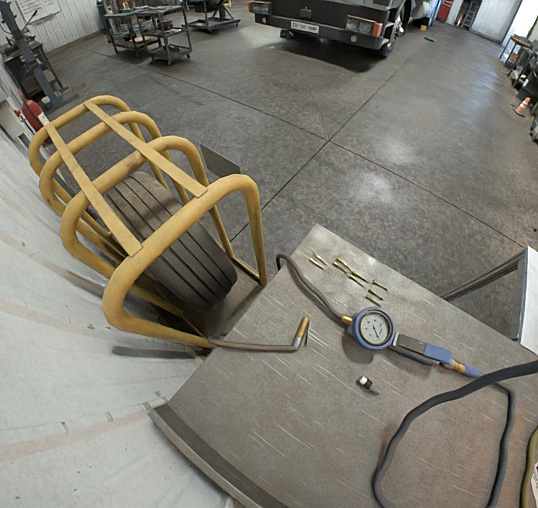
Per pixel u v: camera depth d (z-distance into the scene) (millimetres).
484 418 285
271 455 279
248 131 2236
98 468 151
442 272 1362
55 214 788
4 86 622
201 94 2730
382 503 211
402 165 1999
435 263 1405
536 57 2945
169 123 2329
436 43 5394
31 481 82
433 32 6534
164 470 222
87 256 533
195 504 191
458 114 2720
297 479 253
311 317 435
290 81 2980
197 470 266
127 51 4185
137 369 459
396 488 231
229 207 1665
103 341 438
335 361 382
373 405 328
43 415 156
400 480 239
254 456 276
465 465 236
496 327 1102
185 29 3155
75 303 464
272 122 2341
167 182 1802
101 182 494
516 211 1691
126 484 156
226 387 349
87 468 141
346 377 363
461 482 218
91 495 112
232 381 356
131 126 975
